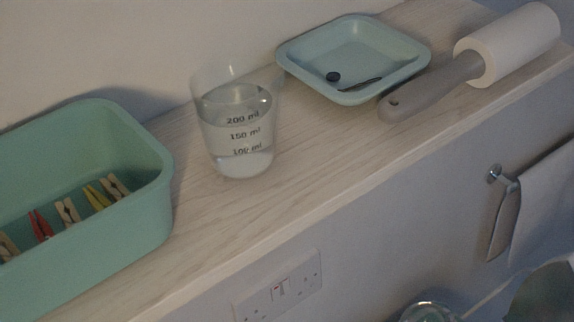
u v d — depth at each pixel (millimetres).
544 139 1222
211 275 491
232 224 523
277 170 567
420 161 987
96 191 542
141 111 624
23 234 525
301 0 676
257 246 507
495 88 634
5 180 525
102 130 553
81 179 567
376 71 663
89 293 481
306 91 650
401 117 568
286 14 674
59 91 560
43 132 528
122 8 557
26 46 522
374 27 693
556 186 1161
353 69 668
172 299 477
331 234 939
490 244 1320
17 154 522
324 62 681
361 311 1121
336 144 587
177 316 819
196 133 612
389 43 683
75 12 532
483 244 1298
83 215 537
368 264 1051
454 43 698
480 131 1054
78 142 552
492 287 1455
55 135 536
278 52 666
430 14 746
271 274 898
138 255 494
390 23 737
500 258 1394
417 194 1032
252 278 875
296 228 527
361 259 1029
